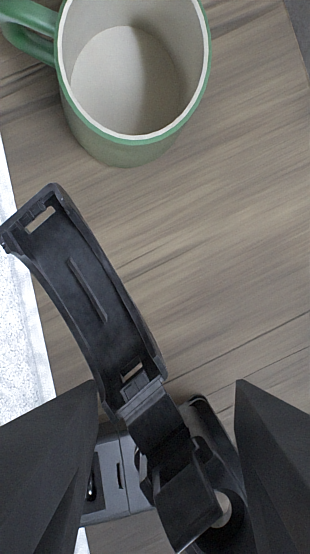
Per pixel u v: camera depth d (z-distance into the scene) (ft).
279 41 1.531
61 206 0.465
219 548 0.487
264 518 0.396
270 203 1.529
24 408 1.468
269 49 1.529
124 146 1.207
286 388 1.532
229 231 1.520
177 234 1.509
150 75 1.481
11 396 1.466
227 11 1.520
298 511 0.323
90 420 0.451
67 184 1.487
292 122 1.534
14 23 1.288
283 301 1.532
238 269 1.522
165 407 0.442
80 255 0.480
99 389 0.458
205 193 1.515
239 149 1.522
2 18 1.239
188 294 1.512
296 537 0.328
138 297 1.501
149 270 1.503
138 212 1.501
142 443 0.444
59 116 1.485
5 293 1.466
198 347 1.514
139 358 0.481
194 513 0.386
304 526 0.314
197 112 1.513
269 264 1.529
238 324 1.522
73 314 0.485
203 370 1.515
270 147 1.529
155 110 1.482
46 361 1.474
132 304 0.477
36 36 1.383
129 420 0.444
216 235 1.517
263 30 1.527
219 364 1.518
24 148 1.478
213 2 1.517
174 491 0.400
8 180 1.467
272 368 1.529
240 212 1.523
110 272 0.479
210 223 1.516
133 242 1.500
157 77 1.482
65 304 0.483
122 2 1.364
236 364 1.522
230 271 1.520
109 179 1.495
